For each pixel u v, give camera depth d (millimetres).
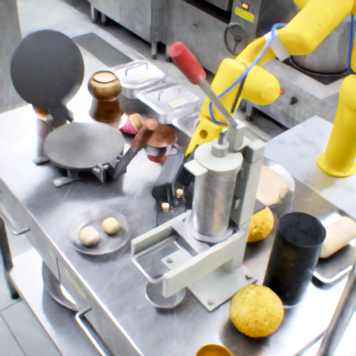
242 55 1225
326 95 2679
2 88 2753
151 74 1795
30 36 1421
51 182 1417
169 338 1059
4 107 2823
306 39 1156
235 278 1179
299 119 2868
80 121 1556
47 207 1339
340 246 1238
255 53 1232
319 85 2758
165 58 3878
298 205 1401
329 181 1568
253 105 3125
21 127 1611
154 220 1324
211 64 3408
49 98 1504
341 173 1586
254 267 1220
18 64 1421
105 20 4237
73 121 1561
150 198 1389
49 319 1828
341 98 1470
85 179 1435
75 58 1520
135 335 1060
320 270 1222
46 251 1379
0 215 1465
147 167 1490
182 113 1663
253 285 1084
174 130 1509
